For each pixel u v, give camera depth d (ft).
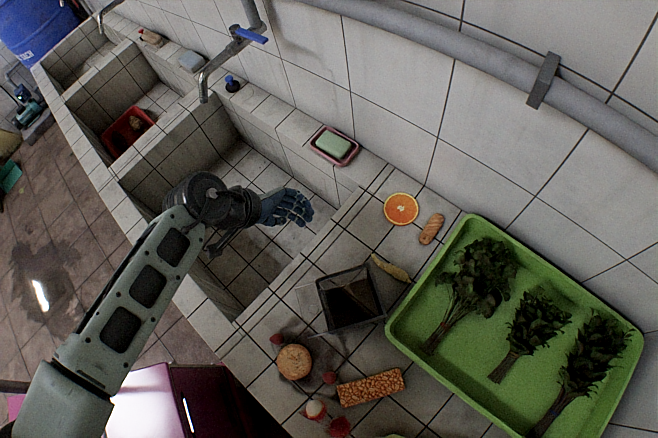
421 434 1.461
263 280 3.121
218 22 2.848
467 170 1.802
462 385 1.535
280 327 2.061
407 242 2.123
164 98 4.991
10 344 5.406
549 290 1.626
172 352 4.676
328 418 1.668
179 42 4.080
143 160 3.262
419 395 1.593
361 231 2.260
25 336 5.436
